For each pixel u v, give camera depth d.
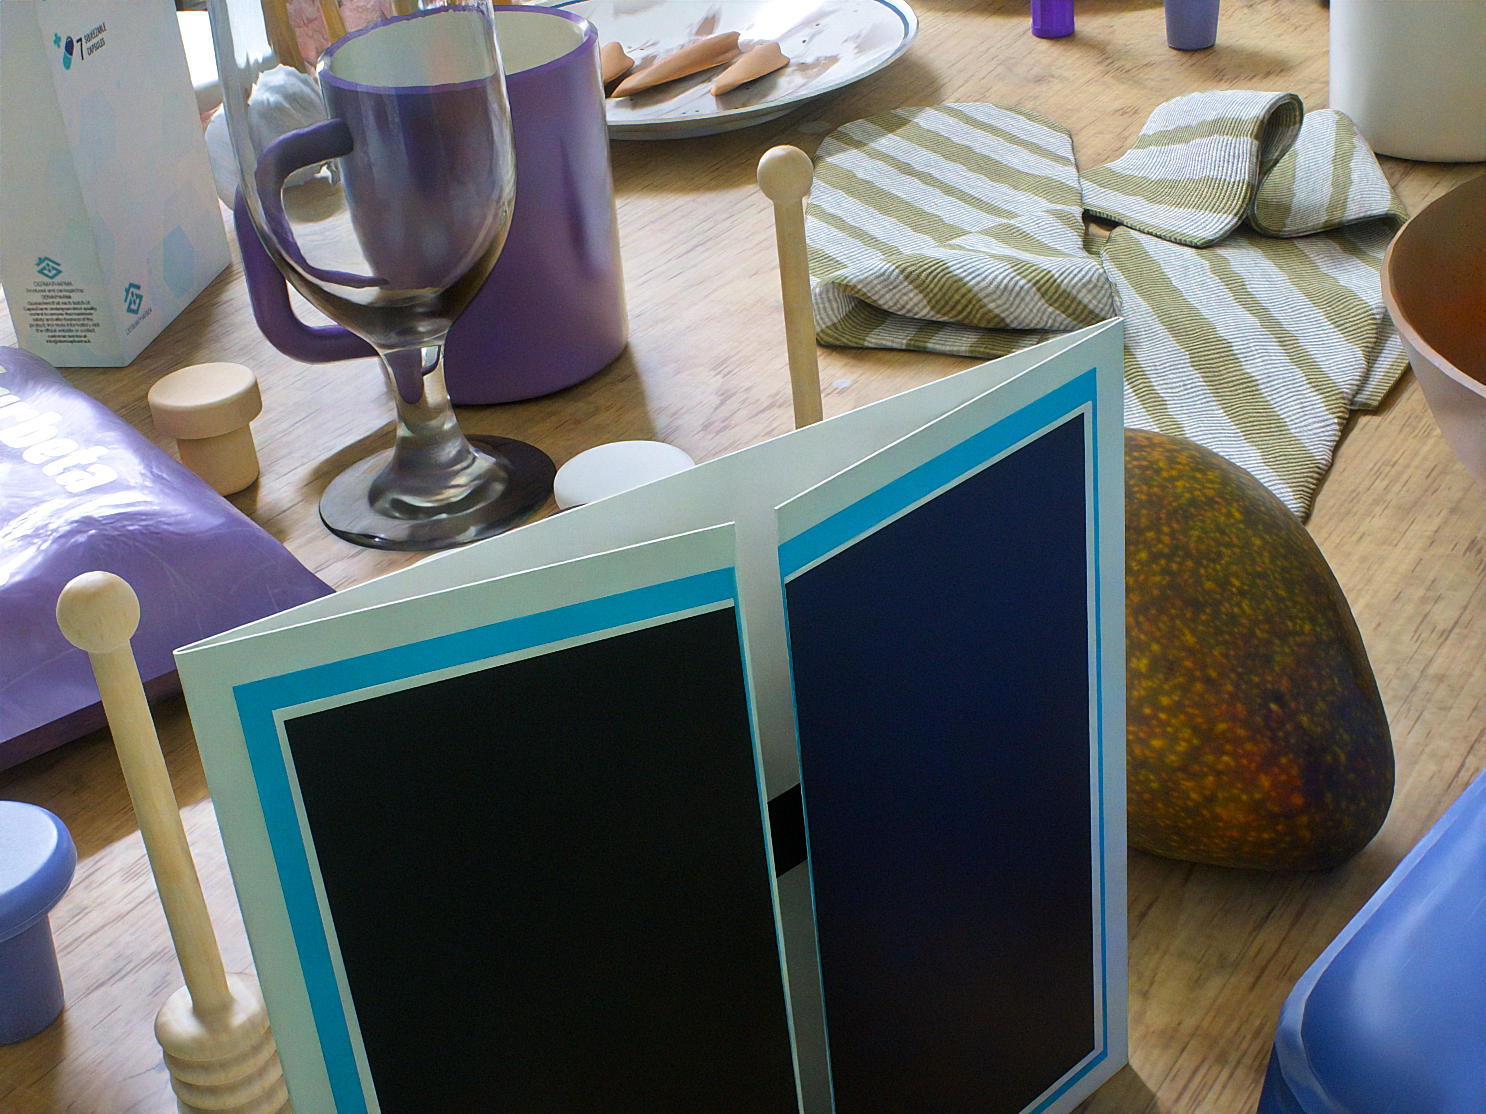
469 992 0.288
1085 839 0.345
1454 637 0.485
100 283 0.669
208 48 2.135
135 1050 0.406
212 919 0.438
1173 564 0.393
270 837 0.268
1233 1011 0.388
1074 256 0.656
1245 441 0.568
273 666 0.258
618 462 0.522
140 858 0.458
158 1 0.699
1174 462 0.408
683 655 0.274
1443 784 0.440
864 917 0.309
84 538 0.493
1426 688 0.469
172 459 0.532
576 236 0.618
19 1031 0.408
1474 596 0.499
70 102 0.647
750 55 0.854
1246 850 0.401
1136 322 0.629
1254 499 0.406
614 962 0.293
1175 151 0.721
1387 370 0.596
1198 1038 0.383
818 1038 0.337
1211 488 0.404
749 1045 0.307
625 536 0.281
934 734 0.308
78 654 0.478
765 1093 0.312
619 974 0.294
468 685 0.266
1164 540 0.395
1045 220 0.684
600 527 0.278
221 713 0.259
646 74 0.849
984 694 0.313
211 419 0.580
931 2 0.951
